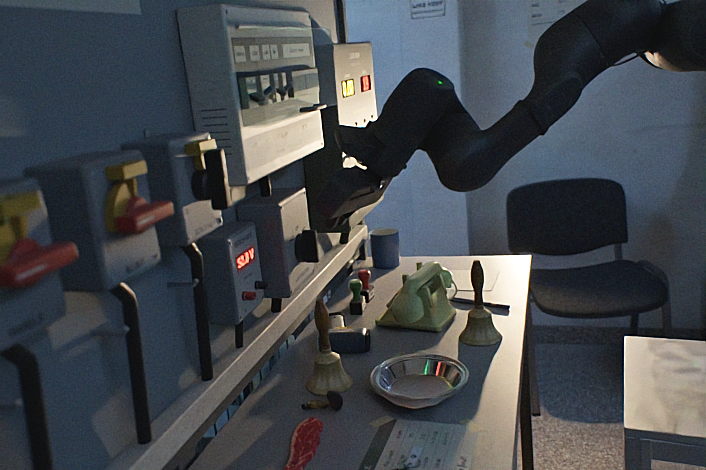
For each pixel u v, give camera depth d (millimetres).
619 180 3077
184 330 1027
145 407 879
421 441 1033
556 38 1125
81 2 826
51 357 764
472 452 995
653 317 3196
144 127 940
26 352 676
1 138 704
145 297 933
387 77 3229
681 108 2941
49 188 724
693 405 1249
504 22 3032
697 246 3067
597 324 3273
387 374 1222
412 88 1119
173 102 1012
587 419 2676
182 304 1023
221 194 915
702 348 1457
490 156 1109
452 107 1163
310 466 999
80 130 816
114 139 876
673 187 3028
